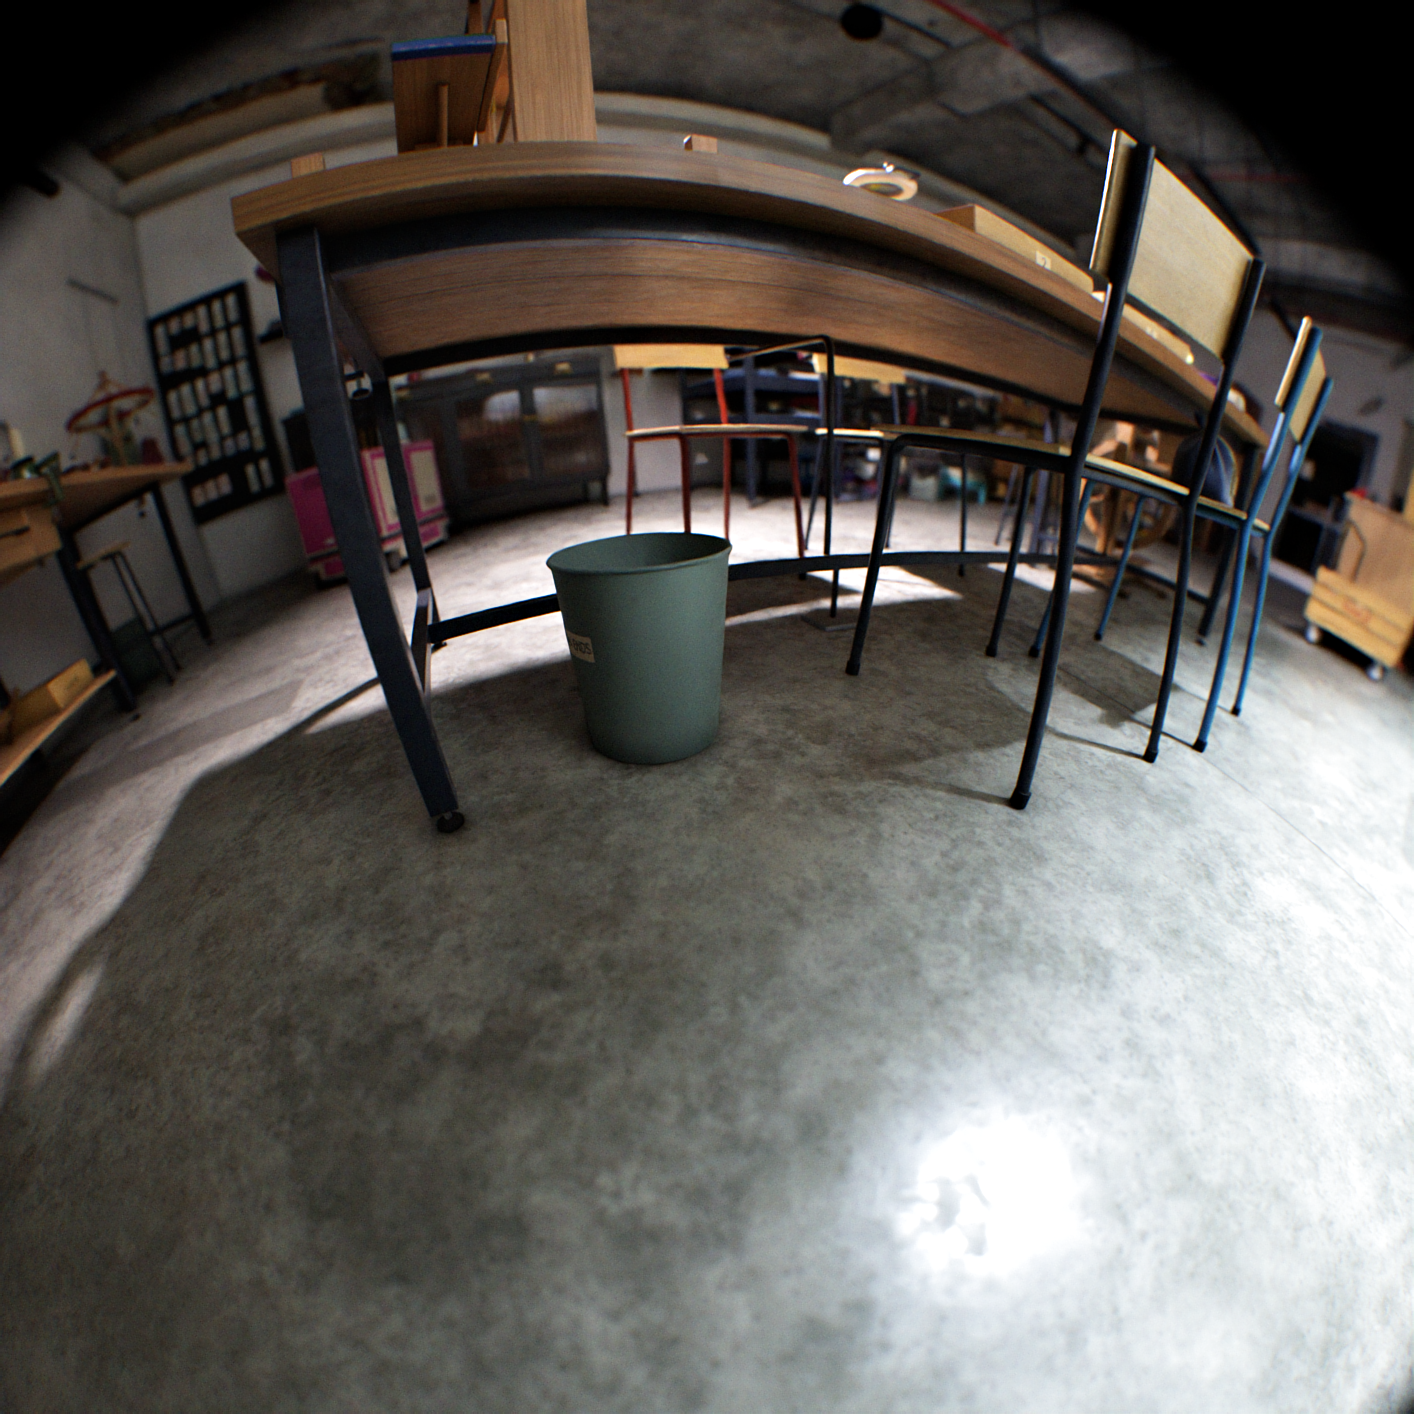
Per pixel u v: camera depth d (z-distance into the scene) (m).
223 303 1.739
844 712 0.852
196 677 1.525
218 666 1.566
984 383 1.194
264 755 0.926
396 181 0.211
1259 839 0.556
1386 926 0.384
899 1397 0.225
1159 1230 0.258
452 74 0.168
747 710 0.870
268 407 2.367
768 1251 0.314
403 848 0.665
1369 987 0.334
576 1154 0.377
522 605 0.910
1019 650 1.070
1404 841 0.495
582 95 0.272
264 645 1.642
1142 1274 0.239
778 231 0.378
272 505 2.811
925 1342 0.249
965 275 0.440
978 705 0.863
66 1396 0.142
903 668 0.982
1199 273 0.225
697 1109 0.401
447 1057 0.443
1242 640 1.345
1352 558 1.268
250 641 1.754
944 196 2.409
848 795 0.686
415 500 2.327
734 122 1.759
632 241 0.362
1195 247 0.199
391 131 1.354
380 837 0.687
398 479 0.963
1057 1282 0.257
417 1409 0.227
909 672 0.968
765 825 0.651
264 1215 0.321
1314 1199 0.214
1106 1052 0.383
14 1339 0.153
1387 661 1.116
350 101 1.053
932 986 0.464
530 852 0.642
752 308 0.756
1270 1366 0.139
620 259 0.481
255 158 1.084
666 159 0.260
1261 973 0.399
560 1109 0.406
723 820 0.663
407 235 0.285
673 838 0.644
